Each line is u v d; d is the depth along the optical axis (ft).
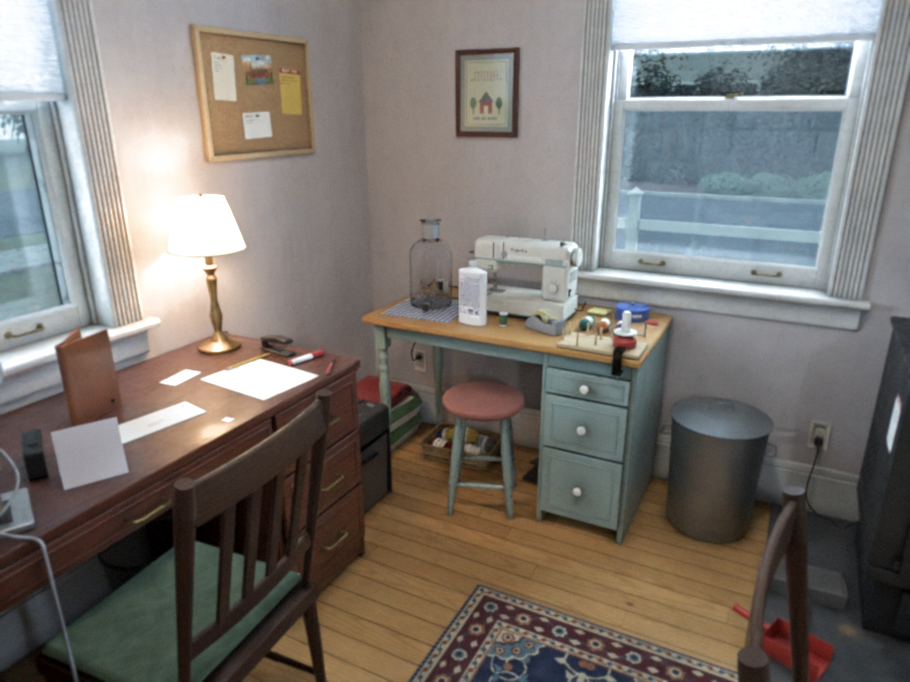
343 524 7.279
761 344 8.394
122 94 6.522
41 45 5.834
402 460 9.996
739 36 7.548
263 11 7.962
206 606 4.984
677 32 7.843
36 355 6.035
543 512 8.562
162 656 4.530
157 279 7.205
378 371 11.397
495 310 8.674
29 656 6.439
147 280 7.095
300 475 4.556
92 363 5.671
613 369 7.240
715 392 8.843
